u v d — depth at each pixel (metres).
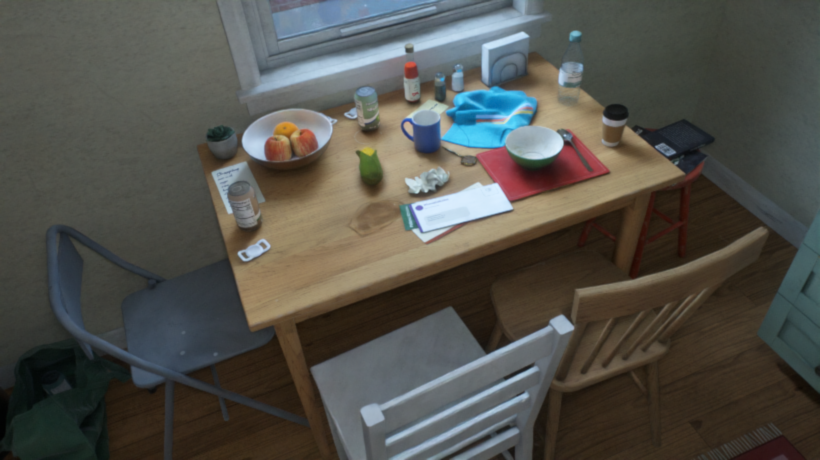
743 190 2.601
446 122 1.897
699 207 2.640
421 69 2.076
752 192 2.565
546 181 1.660
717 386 2.044
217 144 1.791
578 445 1.931
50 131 1.750
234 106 1.907
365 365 1.652
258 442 2.012
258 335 1.741
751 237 1.273
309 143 1.738
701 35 2.469
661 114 2.667
